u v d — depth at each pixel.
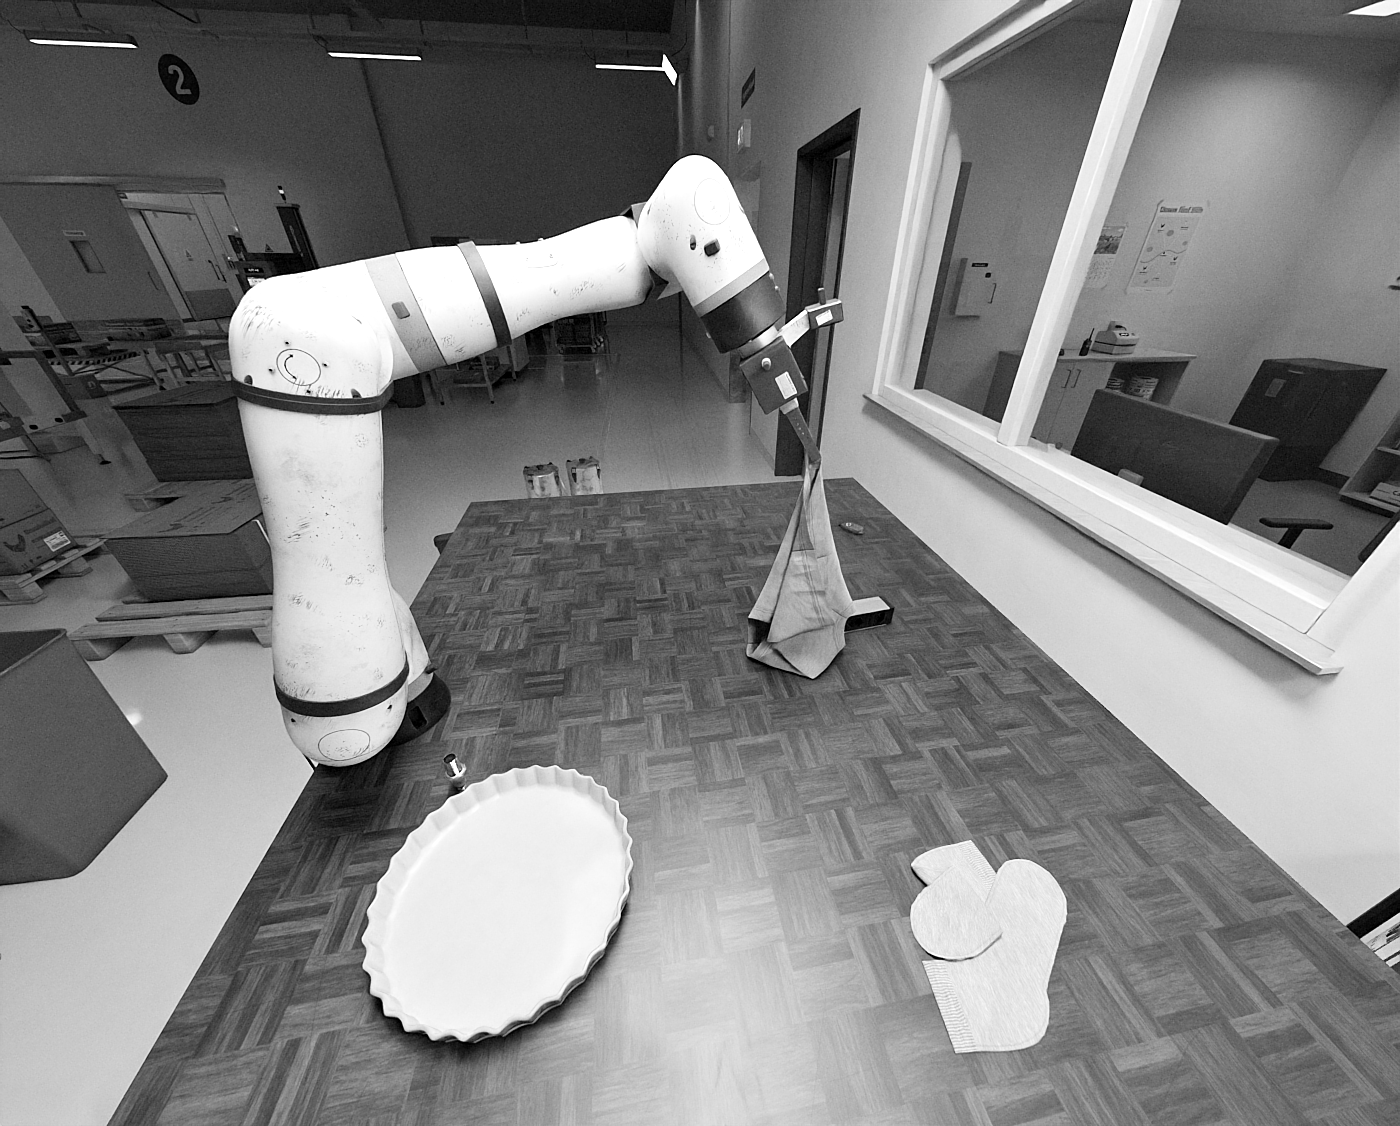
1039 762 0.766
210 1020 0.506
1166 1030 0.500
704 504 1.571
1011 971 0.539
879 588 1.170
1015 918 0.582
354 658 0.532
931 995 0.523
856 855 0.646
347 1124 0.445
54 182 10.632
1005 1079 0.470
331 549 0.481
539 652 0.978
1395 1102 0.457
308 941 0.564
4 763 1.284
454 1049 0.487
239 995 0.523
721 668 0.941
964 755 0.777
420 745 0.792
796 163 3.078
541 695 0.882
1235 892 0.609
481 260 0.577
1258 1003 0.518
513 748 0.786
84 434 4.210
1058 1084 0.467
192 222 14.187
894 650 0.985
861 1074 0.472
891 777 0.743
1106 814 0.694
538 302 0.622
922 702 0.869
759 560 1.278
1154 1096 0.460
